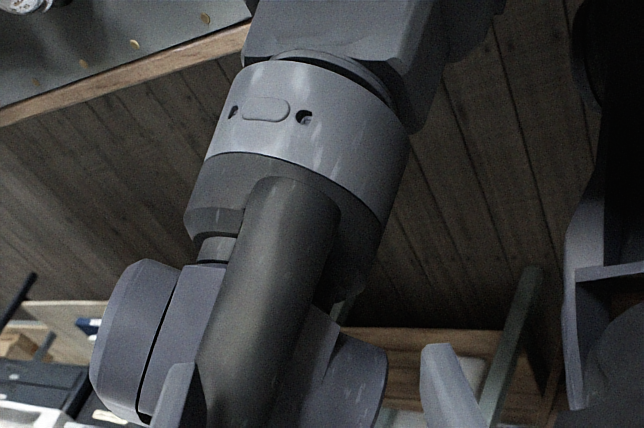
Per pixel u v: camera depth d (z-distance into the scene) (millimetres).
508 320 1791
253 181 253
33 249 3045
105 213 2502
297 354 262
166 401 181
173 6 451
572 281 607
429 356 193
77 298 3370
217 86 1707
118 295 253
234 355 222
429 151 1627
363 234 269
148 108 1884
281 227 225
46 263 3130
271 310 224
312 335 264
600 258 588
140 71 520
